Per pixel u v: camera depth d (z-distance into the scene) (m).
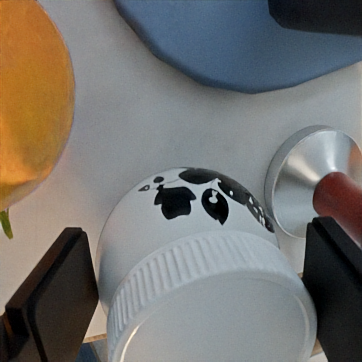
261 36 0.113
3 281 0.148
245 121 0.135
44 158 0.075
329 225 0.075
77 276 0.088
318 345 0.186
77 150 0.133
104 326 0.161
